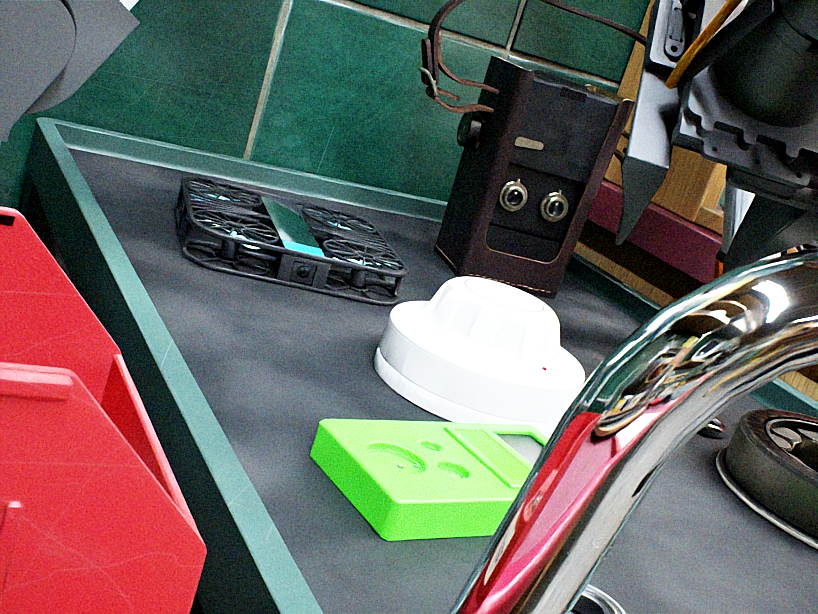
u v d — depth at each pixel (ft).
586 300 2.542
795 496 1.517
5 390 0.610
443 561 1.140
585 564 0.703
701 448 1.756
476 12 2.835
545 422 1.560
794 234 1.643
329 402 1.464
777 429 1.736
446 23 2.811
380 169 2.895
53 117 2.490
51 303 0.939
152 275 1.750
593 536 0.690
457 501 1.178
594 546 0.695
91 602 0.696
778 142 1.537
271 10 2.607
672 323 0.652
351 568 1.070
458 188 2.474
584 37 3.002
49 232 2.444
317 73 2.718
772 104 1.503
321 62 2.712
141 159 2.521
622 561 1.270
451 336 1.577
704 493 1.565
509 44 2.920
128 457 0.667
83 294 1.709
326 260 1.918
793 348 0.646
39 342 0.948
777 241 1.672
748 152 1.538
